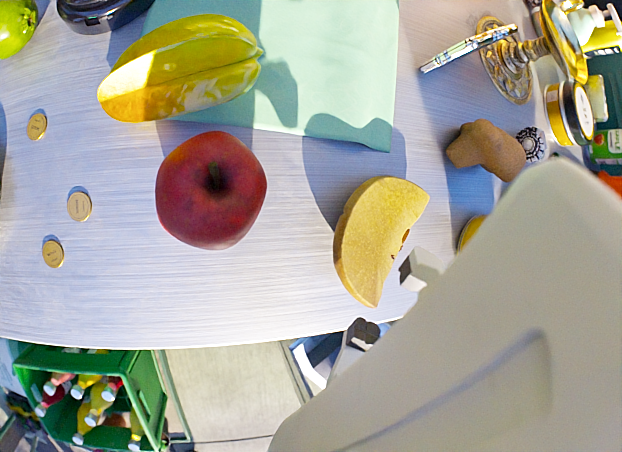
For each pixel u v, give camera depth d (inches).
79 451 34.24
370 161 8.76
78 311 6.51
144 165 6.83
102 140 6.36
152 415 23.86
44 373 20.88
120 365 20.73
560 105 10.62
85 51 5.75
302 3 7.48
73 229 6.32
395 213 7.90
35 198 5.80
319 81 7.95
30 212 5.77
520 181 2.29
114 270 6.82
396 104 8.85
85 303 6.58
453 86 9.54
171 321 7.44
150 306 7.22
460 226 10.21
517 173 8.41
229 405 43.75
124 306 6.98
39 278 6.01
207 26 5.08
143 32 6.25
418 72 9.01
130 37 6.16
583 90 10.30
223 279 7.80
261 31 7.29
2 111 4.90
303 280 8.51
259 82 7.46
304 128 7.99
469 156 8.72
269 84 7.54
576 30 8.62
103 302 6.76
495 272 2.16
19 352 20.04
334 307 8.92
